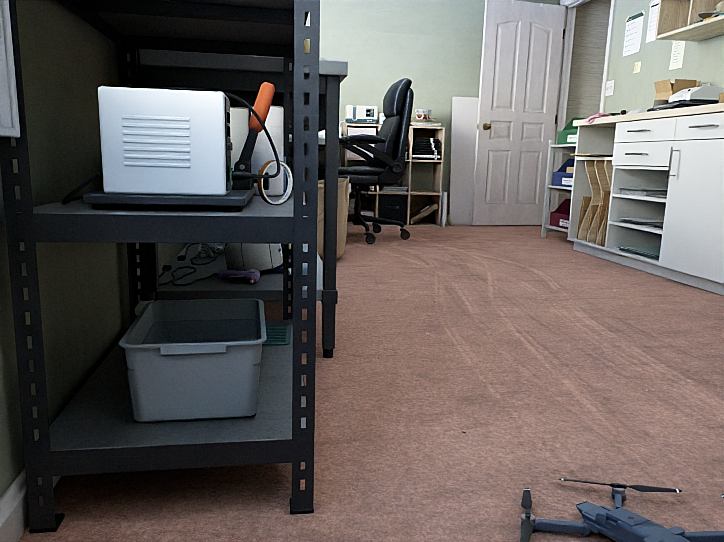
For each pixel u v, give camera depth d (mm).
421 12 5472
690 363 1891
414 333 2125
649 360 1908
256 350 1057
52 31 1136
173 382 1041
